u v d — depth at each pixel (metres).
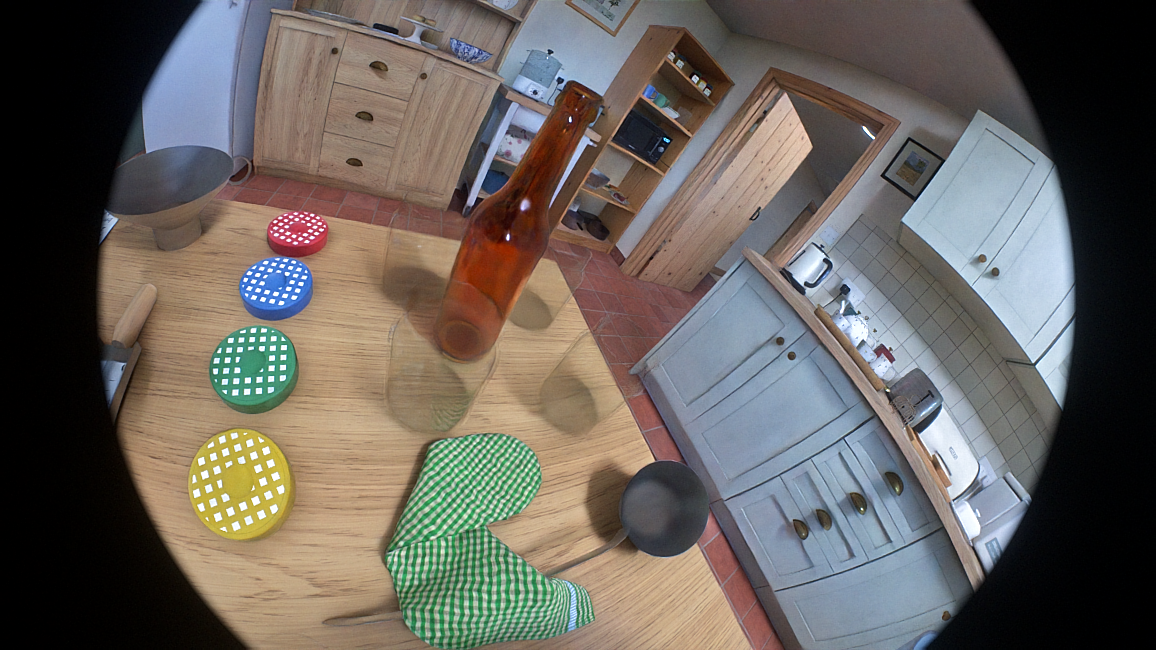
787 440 0.929
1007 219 0.440
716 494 1.157
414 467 0.171
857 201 1.184
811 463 0.829
